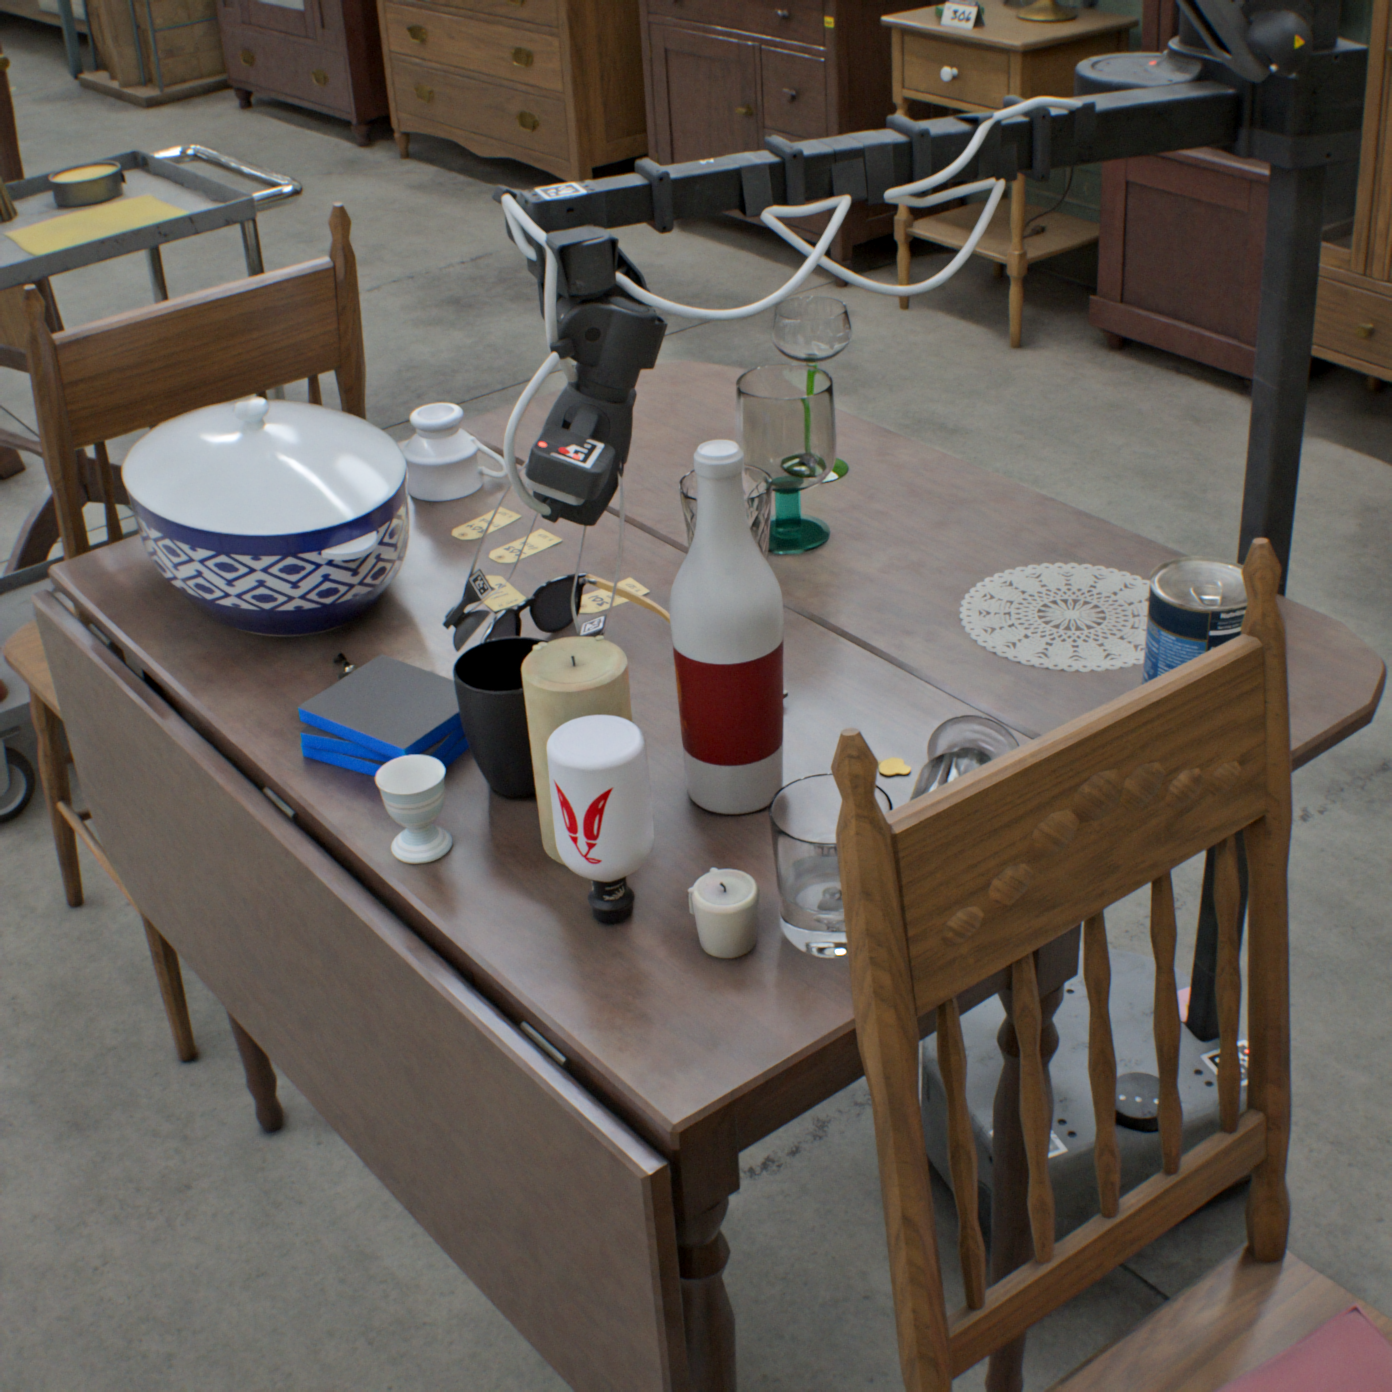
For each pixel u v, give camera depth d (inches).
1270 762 47.64
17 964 98.10
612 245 50.79
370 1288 78.03
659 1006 48.28
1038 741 42.92
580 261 49.91
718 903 49.07
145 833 70.95
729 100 184.61
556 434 51.22
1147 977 82.97
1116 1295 75.47
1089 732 43.26
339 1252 79.86
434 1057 53.31
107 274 201.28
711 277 186.62
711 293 182.47
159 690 72.94
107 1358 75.08
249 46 255.05
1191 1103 76.00
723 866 53.30
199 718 62.86
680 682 53.80
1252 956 50.54
